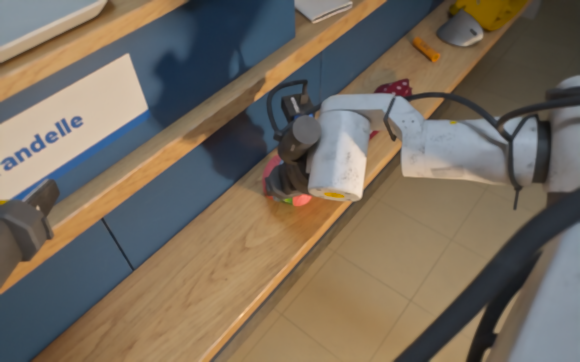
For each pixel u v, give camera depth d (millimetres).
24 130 471
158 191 689
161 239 755
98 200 560
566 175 388
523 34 2407
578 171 379
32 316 607
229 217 798
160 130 629
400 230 1594
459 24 1114
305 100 641
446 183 1731
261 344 1341
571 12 2536
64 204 550
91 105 521
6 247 366
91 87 509
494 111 2000
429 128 468
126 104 560
